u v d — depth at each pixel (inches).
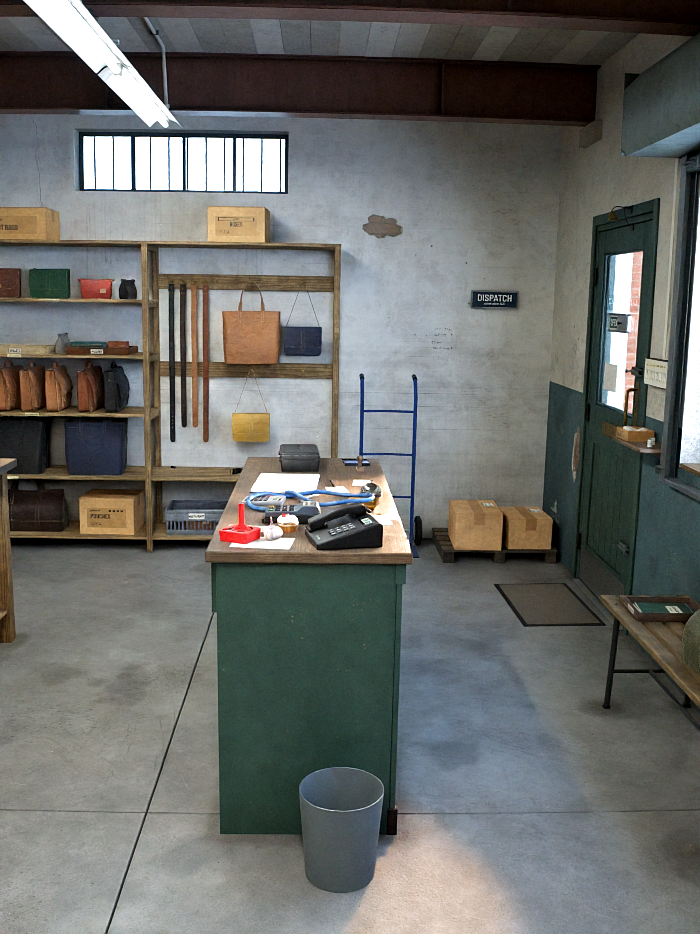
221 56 198.96
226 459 246.73
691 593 149.72
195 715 142.34
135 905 96.56
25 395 226.76
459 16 129.37
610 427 193.08
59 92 200.61
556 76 203.29
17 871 101.63
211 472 238.96
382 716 108.24
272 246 223.83
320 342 235.91
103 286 227.43
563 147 232.62
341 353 242.60
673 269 158.99
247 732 108.08
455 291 240.59
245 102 202.32
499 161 234.94
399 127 232.67
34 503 235.30
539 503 251.62
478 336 242.90
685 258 151.73
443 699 149.96
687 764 129.03
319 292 239.56
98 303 238.27
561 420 233.11
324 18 131.73
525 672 161.49
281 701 107.50
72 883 99.90
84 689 150.68
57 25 123.95
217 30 180.66
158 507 246.67
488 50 191.45
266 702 107.47
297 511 116.38
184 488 247.80
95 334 239.68
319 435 246.35
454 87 203.10
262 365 241.50
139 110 182.24
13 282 226.05
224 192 238.82
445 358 243.68
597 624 186.13
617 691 153.85
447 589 207.76
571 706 147.89
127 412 230.11
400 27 176.81
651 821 114.41
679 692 153.59
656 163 167.12
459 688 154.37
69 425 230.35
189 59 200.27
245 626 105.70
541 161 235.25
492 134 233.67
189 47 193.62
